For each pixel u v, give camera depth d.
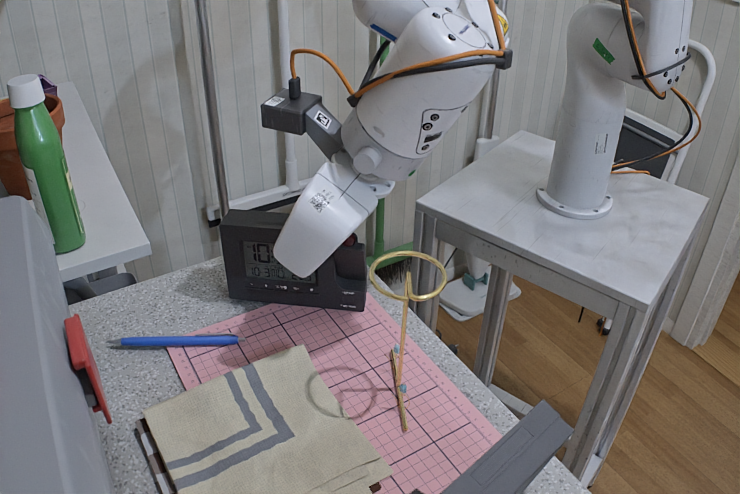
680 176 1.719
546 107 1.958
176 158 1.365
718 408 1.645
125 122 1.258
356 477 0.474
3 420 0.313
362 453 0.495
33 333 0.371
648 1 0.679
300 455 0.489
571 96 0.855
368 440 0.511
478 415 0.535
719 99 1.530
